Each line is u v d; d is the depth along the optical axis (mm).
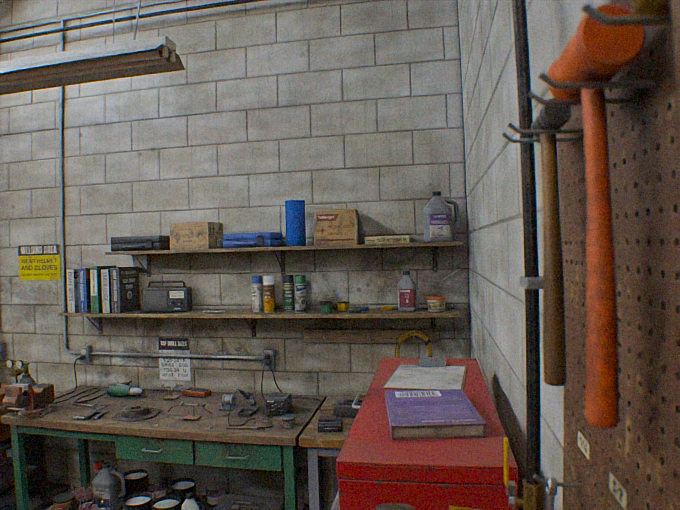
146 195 3316
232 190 3204
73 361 3422
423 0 2984
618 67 372
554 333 584
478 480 926
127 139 3342
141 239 3049
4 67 2714
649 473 415
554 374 583
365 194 3050
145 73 2773
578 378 639
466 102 2666
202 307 3241
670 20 274
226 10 3214
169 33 3288
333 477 2972
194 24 3255
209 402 2974
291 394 3133
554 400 880
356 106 3060
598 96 413
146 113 3317
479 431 1070
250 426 2552
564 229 697
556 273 585
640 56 415
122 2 3357
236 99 3200
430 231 2776
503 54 1333
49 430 2691
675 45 256
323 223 2855
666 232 384
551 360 586
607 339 409
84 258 3404
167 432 2508
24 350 3499
